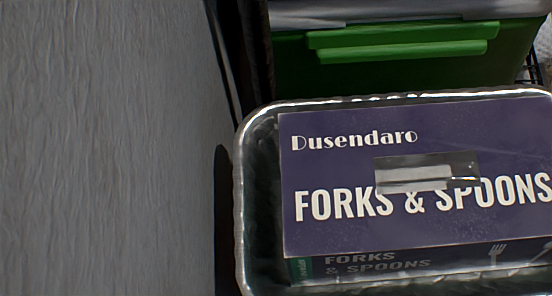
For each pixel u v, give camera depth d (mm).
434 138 541
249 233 552
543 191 523
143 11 382
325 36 741
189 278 468
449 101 609
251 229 558
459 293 535
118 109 318
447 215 512
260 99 742
